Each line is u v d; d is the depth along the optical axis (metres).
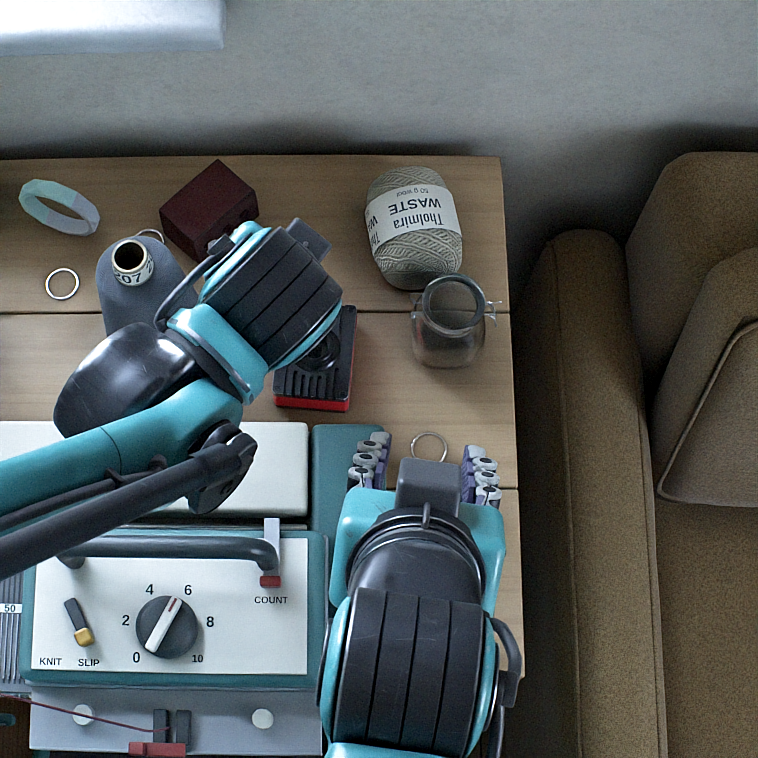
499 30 0.975
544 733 1.168
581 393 1.183
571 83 1.052
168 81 1.044
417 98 1.078
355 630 0.459
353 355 1.054
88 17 0.905
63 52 0.919
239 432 0.597
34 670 0.854
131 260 0.945
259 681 0.858
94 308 1.071
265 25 0.966
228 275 0.700
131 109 1.087
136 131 1.126
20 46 0.909
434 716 0.451
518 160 1.189
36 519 0.524
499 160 1.131
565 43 0.992
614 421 1.171
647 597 1.121
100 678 0.855
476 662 0.454
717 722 1.233
